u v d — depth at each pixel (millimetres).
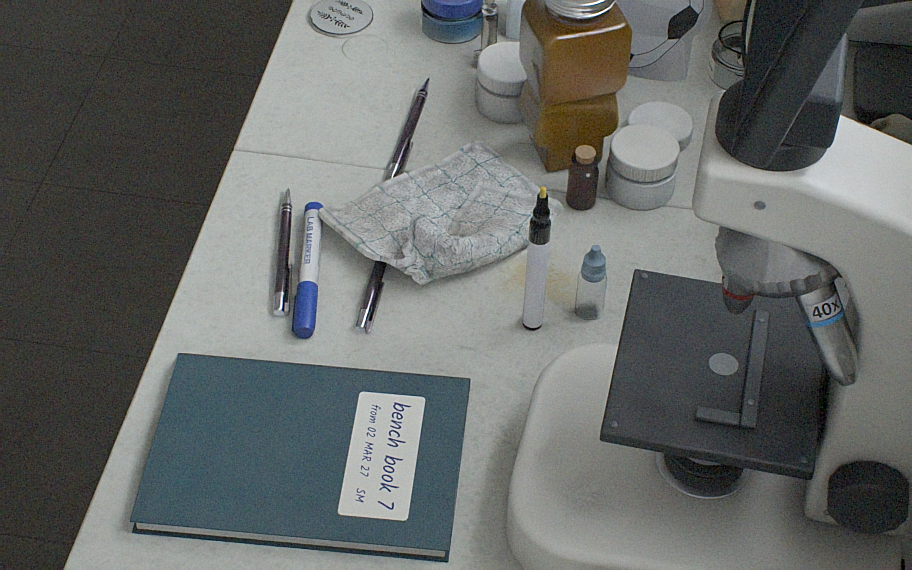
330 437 1130
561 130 1313
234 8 2979
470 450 1143
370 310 1223
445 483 1105
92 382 2356
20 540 2165
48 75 2835
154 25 2939
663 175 1292
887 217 851
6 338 2412
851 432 969
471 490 1119
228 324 1221
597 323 1229
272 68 1432
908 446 966
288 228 1281
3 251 2536
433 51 1453
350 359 1199
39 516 2192
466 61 1444
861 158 871
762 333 1016
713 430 967
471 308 1237
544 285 1191
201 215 2601
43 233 2565
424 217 1246
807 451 957
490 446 1145
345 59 1443
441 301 1241
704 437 963
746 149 775
